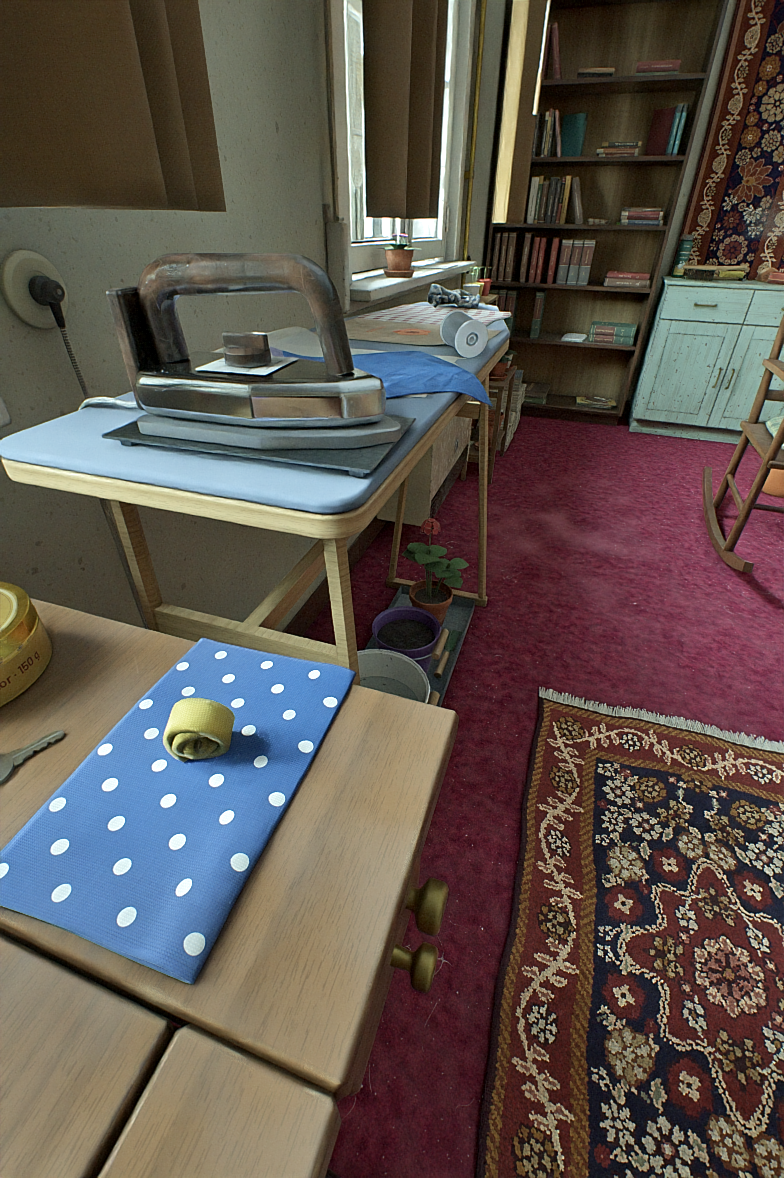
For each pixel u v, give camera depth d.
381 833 0.252
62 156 0.381
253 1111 0.172
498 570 1.830
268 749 0.289
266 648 0.576
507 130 1.999
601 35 2.449
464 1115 0.705
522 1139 0.680
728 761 1.178
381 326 0.939
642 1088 0.724
